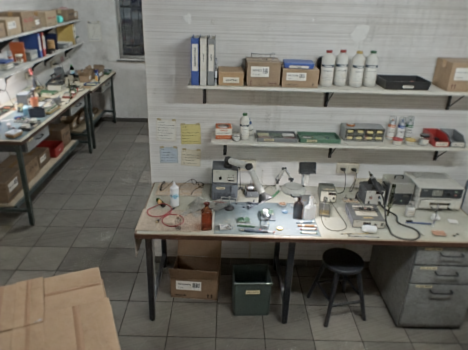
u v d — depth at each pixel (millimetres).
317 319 3062
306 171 3001
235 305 3028
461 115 3081
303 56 2915
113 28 6576
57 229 4062
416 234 2710
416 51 2898
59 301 2477
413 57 2915
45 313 2377
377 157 3218
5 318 2329
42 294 2508
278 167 3256
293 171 3269
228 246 3554
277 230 2702
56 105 4637
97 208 4450
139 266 3572
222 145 3184
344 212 2944
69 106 4823
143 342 2828
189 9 2794
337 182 3306
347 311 3145
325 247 3553
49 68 6025
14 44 4802
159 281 3178
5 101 4849
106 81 6281
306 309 3154
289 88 2743
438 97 3028
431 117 3088
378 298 3285
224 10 2796
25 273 3453
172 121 3108
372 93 3018
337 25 2831
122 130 6759
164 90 3015
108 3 6429
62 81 5461
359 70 2762
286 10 2794
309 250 3566
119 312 3075
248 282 3208
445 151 3056
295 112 3077
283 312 2962
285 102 3047
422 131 3132
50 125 5545
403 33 2851
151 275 2838
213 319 3033
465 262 2736
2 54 4759
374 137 3085
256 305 3037
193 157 3223
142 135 6567
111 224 4166
